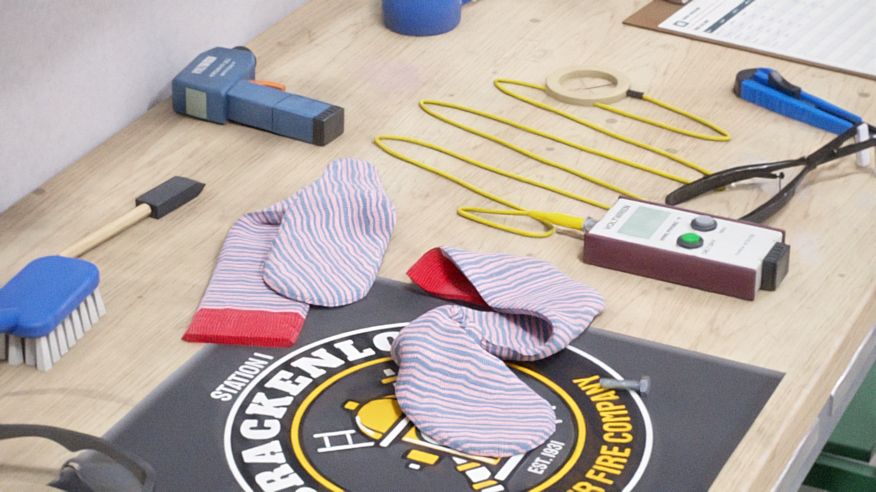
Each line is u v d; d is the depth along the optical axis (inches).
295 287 65.16
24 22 70.86
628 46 83.08
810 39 83.26
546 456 58.15
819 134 76.00
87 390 61.28
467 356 60.08
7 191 71.99
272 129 76.13
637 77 80.46
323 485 57.02
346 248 67.81
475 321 63.32
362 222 68.54
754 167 71.54
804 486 118.66
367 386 61.31
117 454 55.44
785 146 75.15
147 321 64.70
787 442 59.94
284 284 65.28
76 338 63.76
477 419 59.20
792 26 84.42
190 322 64.64
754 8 86.09
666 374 61.84
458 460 57.98
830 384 63.44
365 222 68.53
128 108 77.77
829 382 63.26
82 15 73.85
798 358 62.60
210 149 75.20
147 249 68.73
